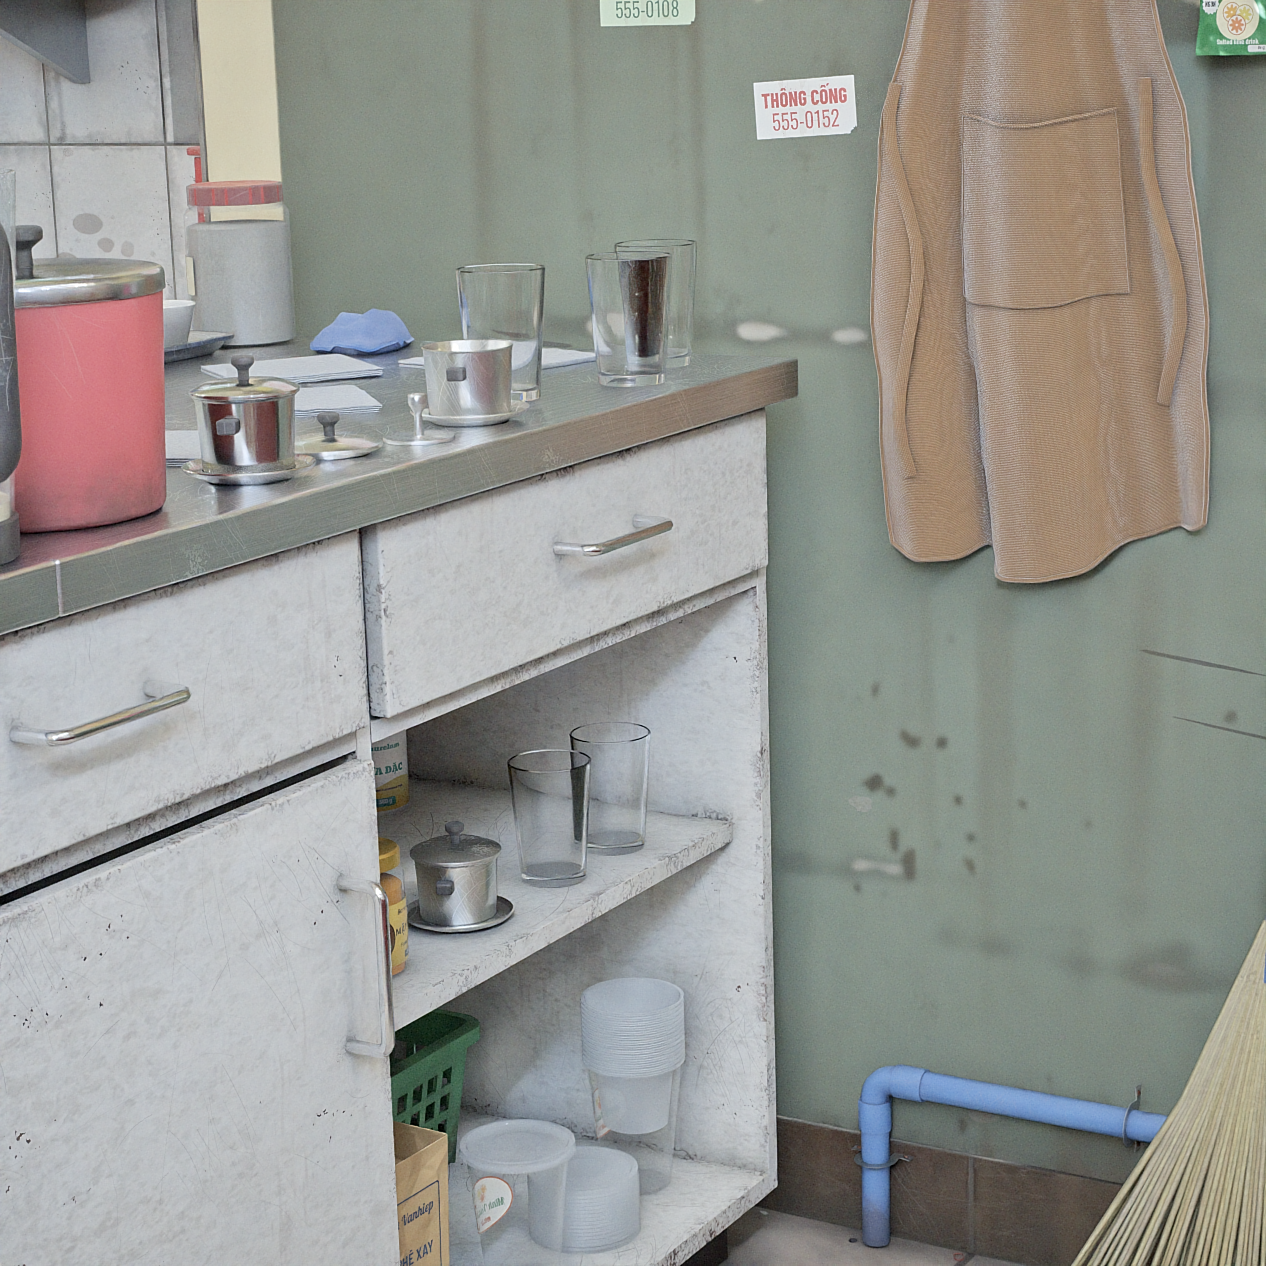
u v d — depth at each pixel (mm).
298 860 1879
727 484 2364
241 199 2582
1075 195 2327
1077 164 2323
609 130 2584
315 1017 1912
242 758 1823
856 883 2619
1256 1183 2284
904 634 2537
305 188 2776
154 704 1682
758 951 2539
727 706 2501
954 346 2425
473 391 2078
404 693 1977
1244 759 2394
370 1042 1943
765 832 2515
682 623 2506
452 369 2064
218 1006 1818
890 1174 2663
